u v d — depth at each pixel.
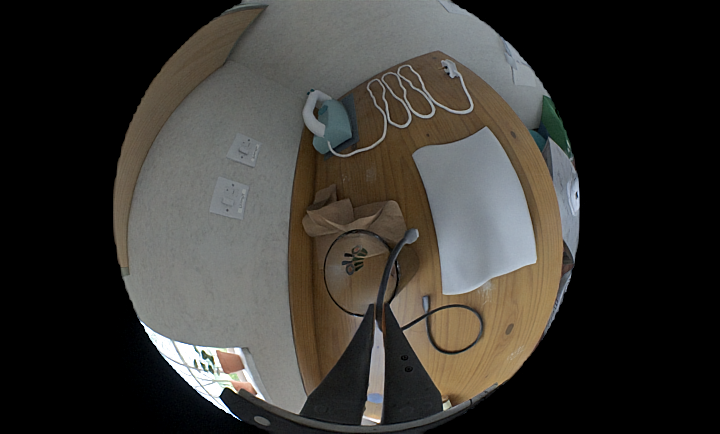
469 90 0.184
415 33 0.202
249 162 0.314
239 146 0.293
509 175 0.120
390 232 0.266
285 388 0.179
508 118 0.124
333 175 0.417
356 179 0.357
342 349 0.263
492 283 0.130
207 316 0.154
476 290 0.146
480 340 0.102
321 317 0.330
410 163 0.272
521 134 0.107
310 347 0.296
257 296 0.266
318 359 0.296
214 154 0.244
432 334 0.165
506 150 0.139
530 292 0.066
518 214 0.107
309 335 0.311
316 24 0.195
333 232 0.340
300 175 0.433
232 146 0.277
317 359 0.292
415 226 0.243
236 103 0.288
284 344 0.262
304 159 0.458
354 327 0.264
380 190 0.307
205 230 0.212
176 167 0.160
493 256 0.130
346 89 0.503
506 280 0.113
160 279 0.090
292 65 0.359
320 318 0.331
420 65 0.284
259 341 0.219
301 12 0.126
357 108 0.425
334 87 0.491
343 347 0.263
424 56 0.275
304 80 0.440
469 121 0.192
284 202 0.393
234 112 0.285
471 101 0.180
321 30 0.225
